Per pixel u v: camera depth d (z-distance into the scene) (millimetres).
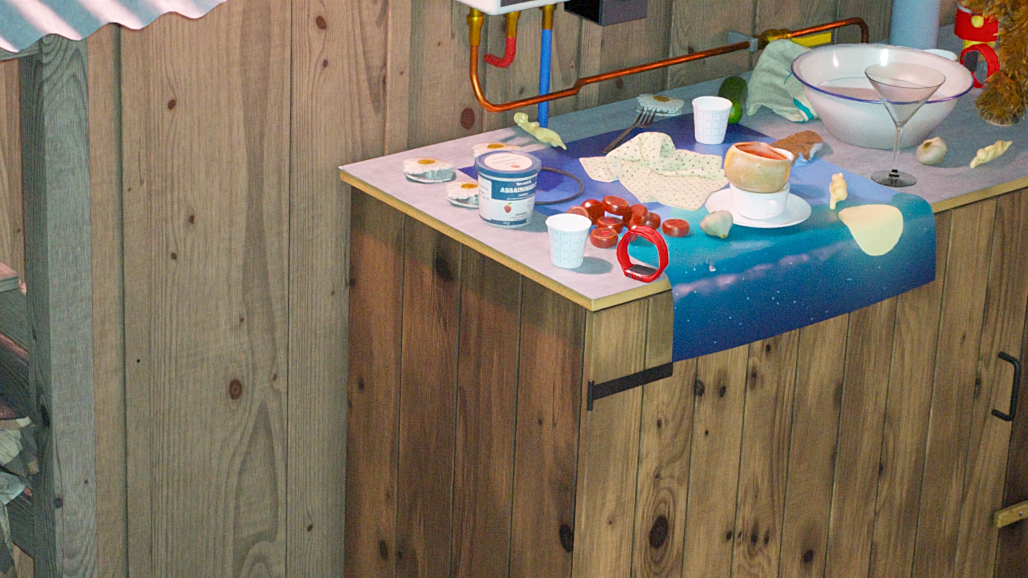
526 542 4091
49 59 3313
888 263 4134
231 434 4279
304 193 4210
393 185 4160
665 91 4597
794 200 4131
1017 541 4659
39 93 3335
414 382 4227
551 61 4433
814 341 4159
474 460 4148
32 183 3400
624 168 4216
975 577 4620
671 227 4009
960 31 4801
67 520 3562
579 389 3910
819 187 4223
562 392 3941
